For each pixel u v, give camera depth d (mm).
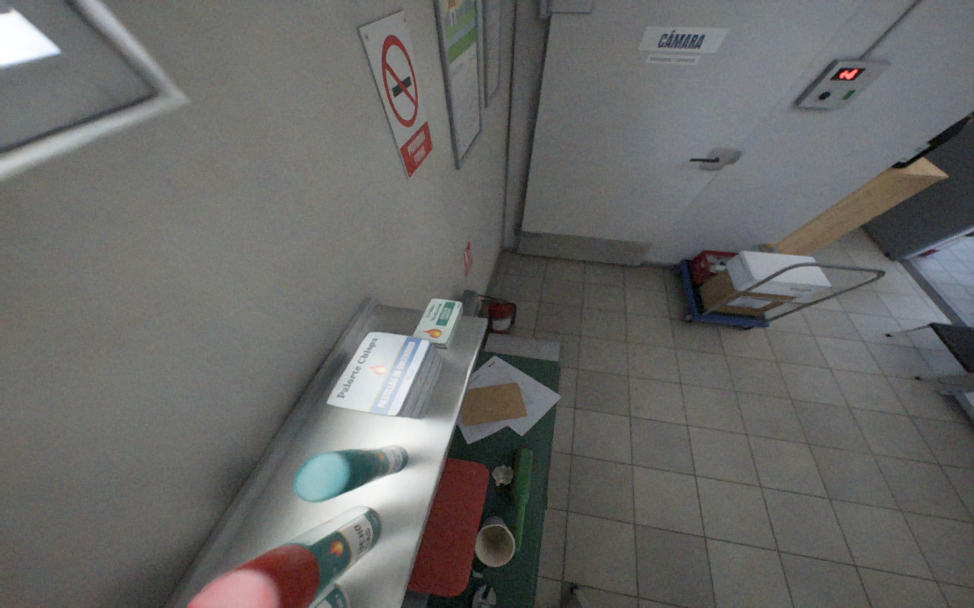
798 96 1234
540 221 2092
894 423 1650
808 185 1589
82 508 217
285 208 329
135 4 187
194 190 241
